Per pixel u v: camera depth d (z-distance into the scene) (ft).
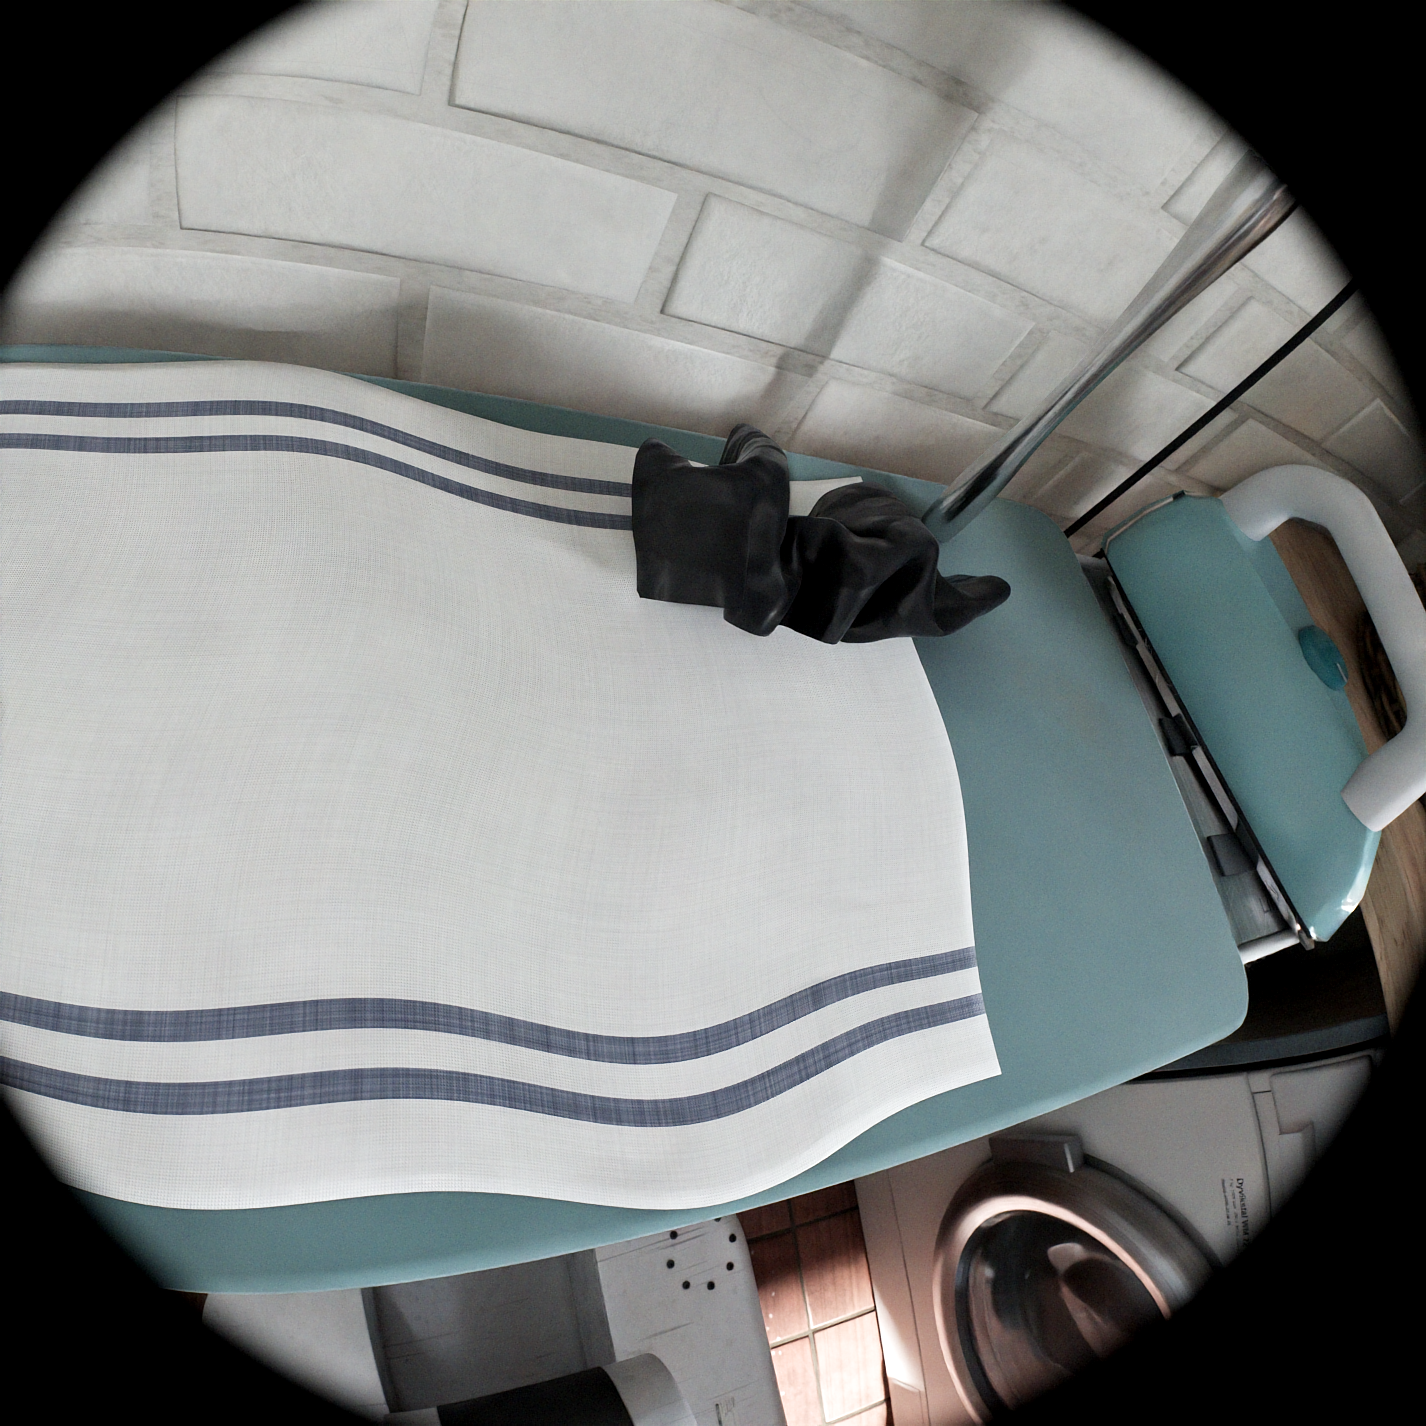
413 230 0.926
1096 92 0.830
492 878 0.689
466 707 0.762
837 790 0.894
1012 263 1.097
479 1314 2.074
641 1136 0.625
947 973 0.824
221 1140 0.504
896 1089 0.733
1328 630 1.620
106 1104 0.480
